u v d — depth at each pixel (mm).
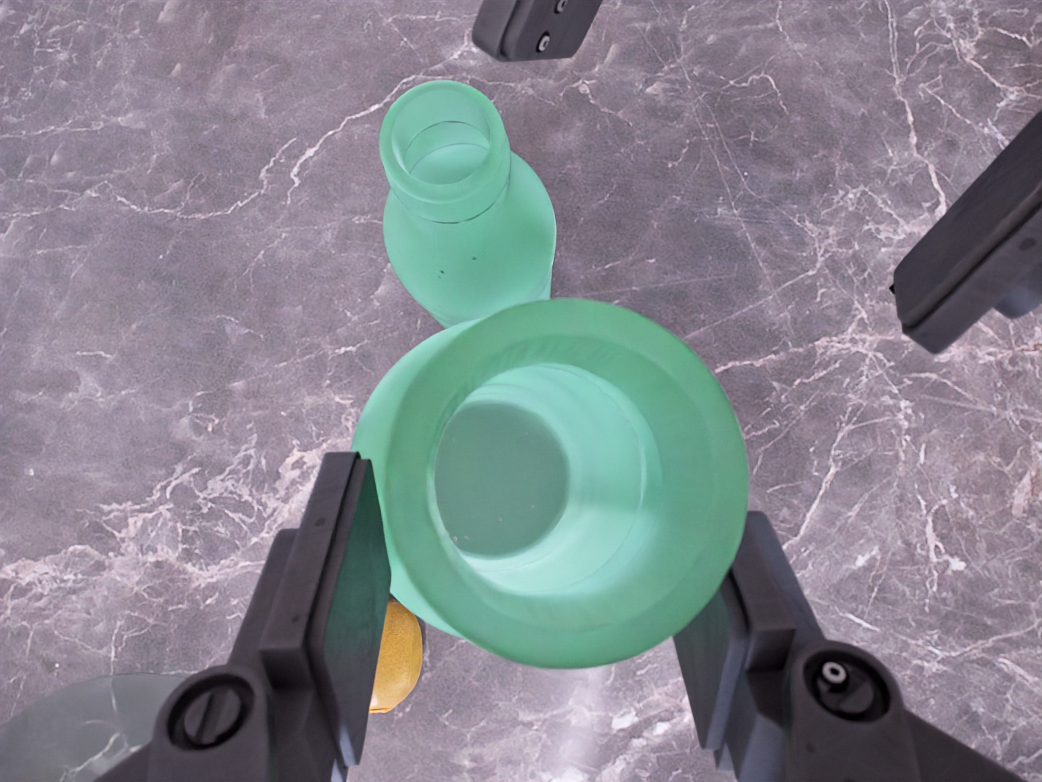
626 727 379
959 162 403
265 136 422
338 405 404
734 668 86
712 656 91
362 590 103
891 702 74
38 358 414
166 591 397
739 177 408
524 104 418
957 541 382
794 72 413
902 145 406
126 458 406
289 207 417
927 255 107
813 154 407
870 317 396
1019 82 407
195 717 75
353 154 419
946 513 384
